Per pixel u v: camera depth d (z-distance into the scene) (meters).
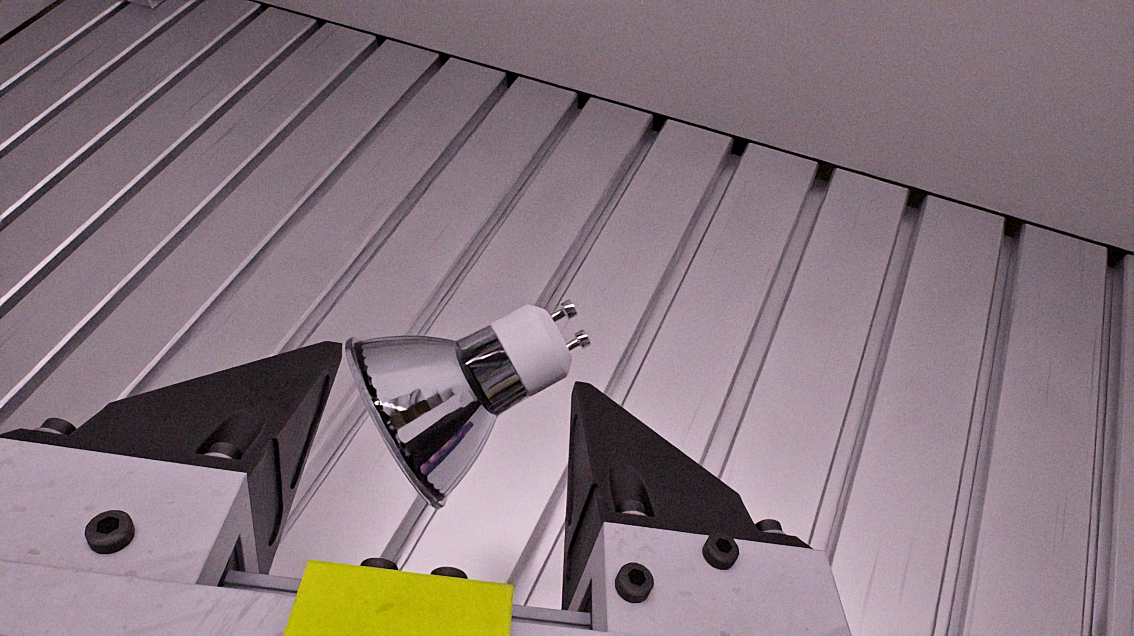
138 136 0.424
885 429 0.304
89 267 0.367
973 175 0.362
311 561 0.093
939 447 0.299
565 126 0.437
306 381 0.152
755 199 0.382
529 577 0.285
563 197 0.386
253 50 0.470
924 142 0.360
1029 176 0.349
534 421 0.311
